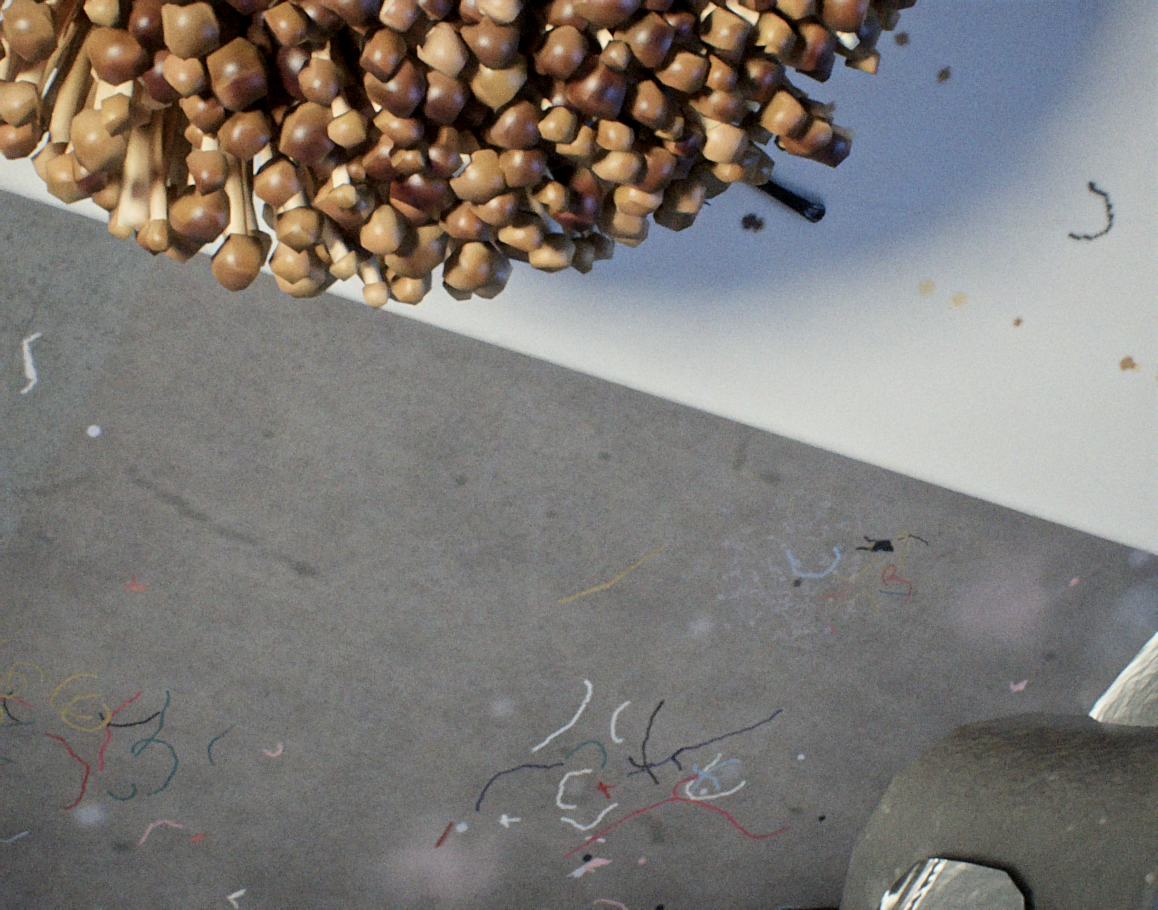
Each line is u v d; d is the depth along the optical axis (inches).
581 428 54.93
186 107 10.40
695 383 17.98
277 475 52.91
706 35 10.75
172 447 51.64
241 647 55.17
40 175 11.79
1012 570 61.94
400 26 10.07
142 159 11.83
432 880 61.21
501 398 53.75
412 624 56.43
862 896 4.64
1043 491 19.76
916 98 17.23
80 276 48.70
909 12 16.81
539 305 17.15
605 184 11.76
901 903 4.36
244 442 52.17
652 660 59.53
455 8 10.28
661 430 55.71
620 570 57.61
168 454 51.70
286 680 56.12
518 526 55.87
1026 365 18.95
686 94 11.61
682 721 61.01
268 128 10.47
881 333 18.30
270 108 10.60
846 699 62.51
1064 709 65.54
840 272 17.86
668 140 11.12
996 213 18.03
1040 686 64.70
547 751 60.05
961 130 17.51
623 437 55.46
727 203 17.19
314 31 10.19
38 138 11.28
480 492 54.98
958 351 18.64
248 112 10.43
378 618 56.01
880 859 4.63
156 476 51.90
